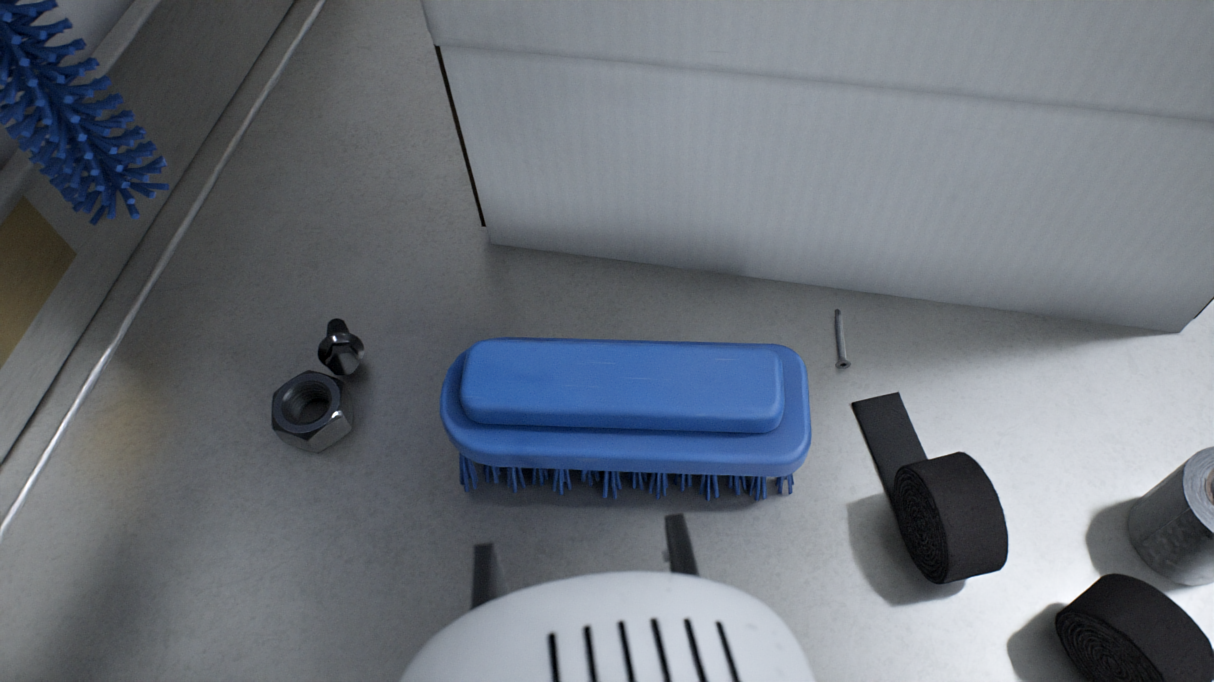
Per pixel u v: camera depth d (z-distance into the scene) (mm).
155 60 503
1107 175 373
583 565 402
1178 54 318
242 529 420
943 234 424
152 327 488
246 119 570
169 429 452
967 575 362
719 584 150
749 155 406
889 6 327
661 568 399
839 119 377
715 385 374
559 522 414
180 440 448
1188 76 325
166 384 467
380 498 425
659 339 466
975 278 447
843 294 475
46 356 458
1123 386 436
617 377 379
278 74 595
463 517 418
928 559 374
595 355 385
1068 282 435
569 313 478
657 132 406
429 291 491
